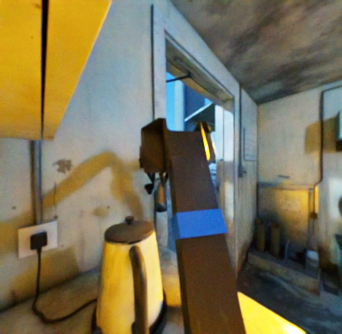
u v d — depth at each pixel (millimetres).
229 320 94
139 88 650
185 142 145
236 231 1500
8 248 368
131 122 621
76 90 474
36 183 393
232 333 91
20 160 382
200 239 110
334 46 1101
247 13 858
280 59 1227
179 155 137
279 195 1930
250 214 1918
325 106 1622
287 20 901
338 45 1092
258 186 2114
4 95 115
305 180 1758
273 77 1472
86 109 495
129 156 615
